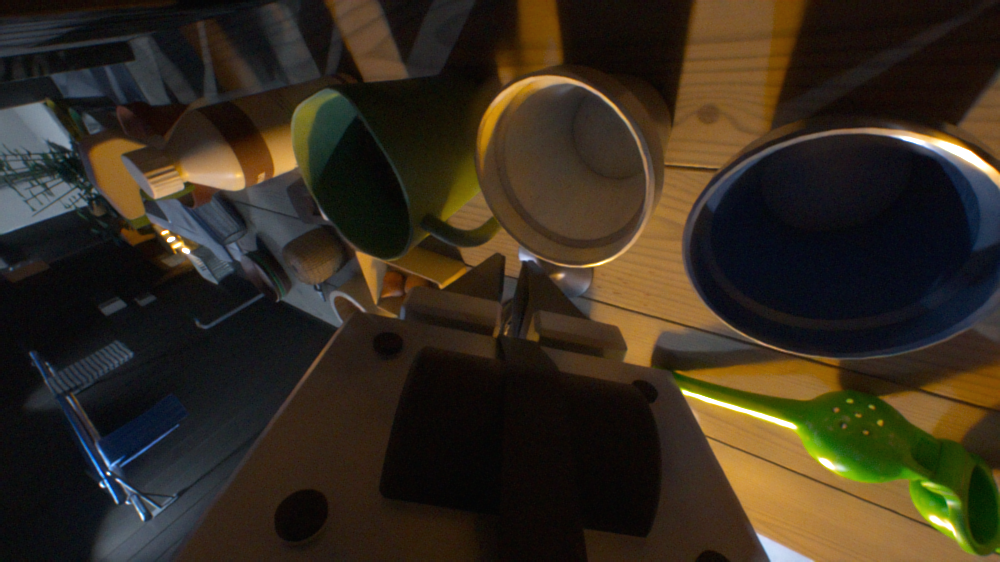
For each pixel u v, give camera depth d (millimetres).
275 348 3192
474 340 91
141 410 2827
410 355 82
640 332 369
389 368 77
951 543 311
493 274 137
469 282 127
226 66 511
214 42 495
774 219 241
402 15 320
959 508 235
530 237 259
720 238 210
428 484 54
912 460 240
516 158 255
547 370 66
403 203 334
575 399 62
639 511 57
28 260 5116
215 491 2231
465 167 281
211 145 298
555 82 201
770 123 224
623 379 91
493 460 55
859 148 203
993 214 139
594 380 69
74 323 3932
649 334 364
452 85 284
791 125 154
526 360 68
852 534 363
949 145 124
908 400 267
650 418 62
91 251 5430
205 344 3362
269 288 891
